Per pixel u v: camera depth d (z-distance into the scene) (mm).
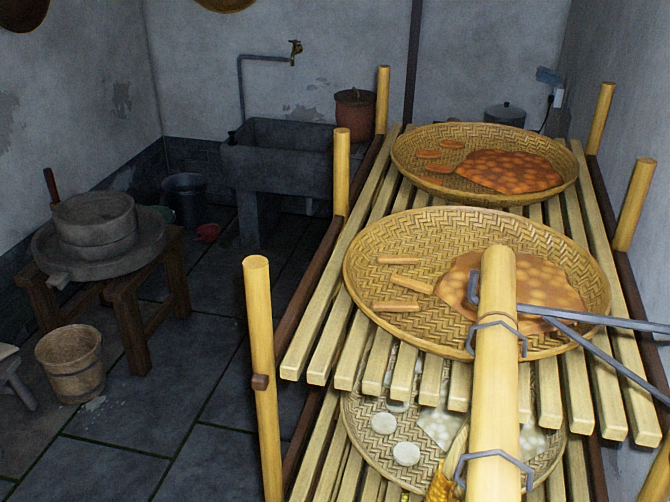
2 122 2434
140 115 3435
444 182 1334
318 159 2992
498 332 505
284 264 3306
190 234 3566
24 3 2436
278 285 3133
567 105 2485
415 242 1113
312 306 948
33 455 2199
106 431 2298
